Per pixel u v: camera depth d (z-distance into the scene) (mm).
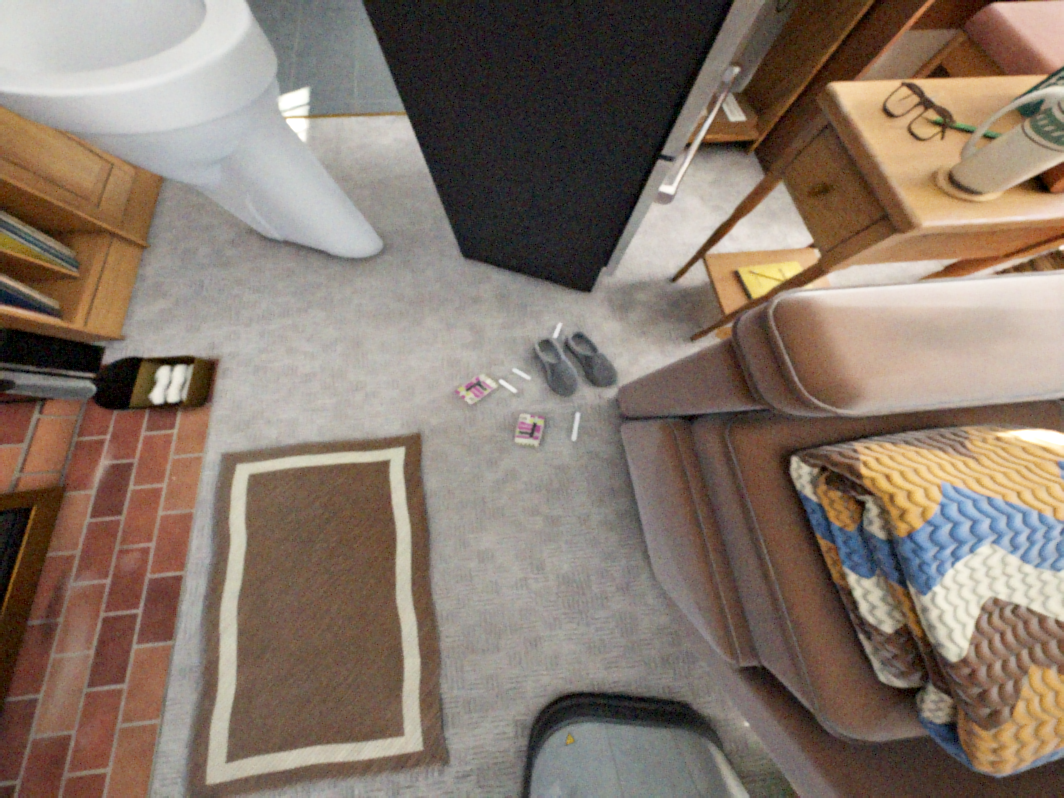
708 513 443
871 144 399
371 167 1091
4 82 423
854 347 243
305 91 1201
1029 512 245
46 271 796
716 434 416
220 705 632
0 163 700
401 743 620
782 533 348
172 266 952
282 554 719
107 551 714
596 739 562
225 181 710
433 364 875
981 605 244
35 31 538
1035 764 226
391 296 938
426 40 411
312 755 612
